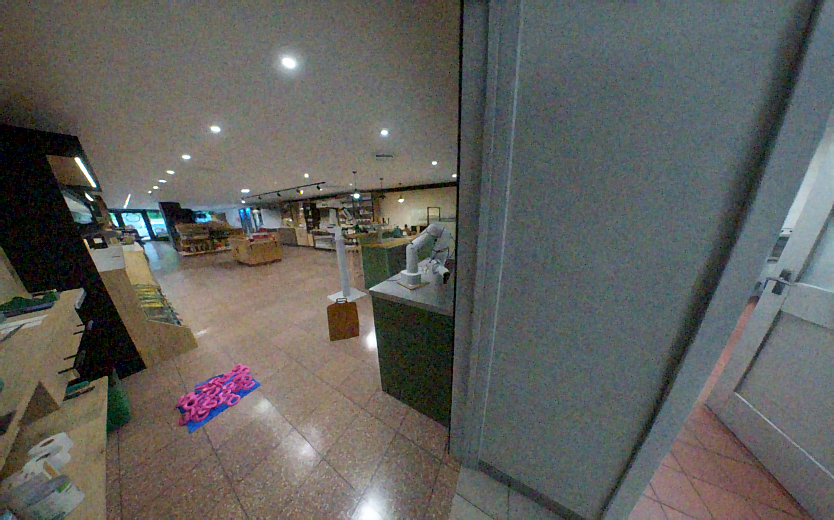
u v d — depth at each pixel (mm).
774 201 325
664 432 495
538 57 454
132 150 1858
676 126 372
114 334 1357
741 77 317
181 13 636
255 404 1236
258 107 1266
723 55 321
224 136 1683
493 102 495
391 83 1089
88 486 532
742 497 742
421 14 695
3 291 897
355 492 826
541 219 539
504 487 835
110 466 874
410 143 2062
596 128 435
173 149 1908
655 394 496
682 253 412
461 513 759
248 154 2202
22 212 1015
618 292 489
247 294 3088
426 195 5019
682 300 429
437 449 993
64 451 585
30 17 585
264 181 3878
